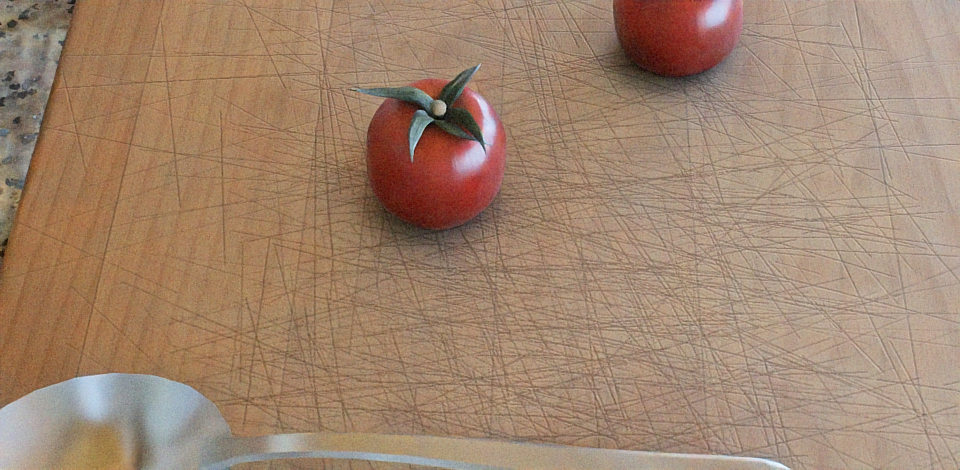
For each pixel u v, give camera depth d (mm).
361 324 356
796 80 399
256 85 405
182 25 420
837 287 358
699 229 370
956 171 378
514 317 356
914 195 374
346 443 315
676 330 352
